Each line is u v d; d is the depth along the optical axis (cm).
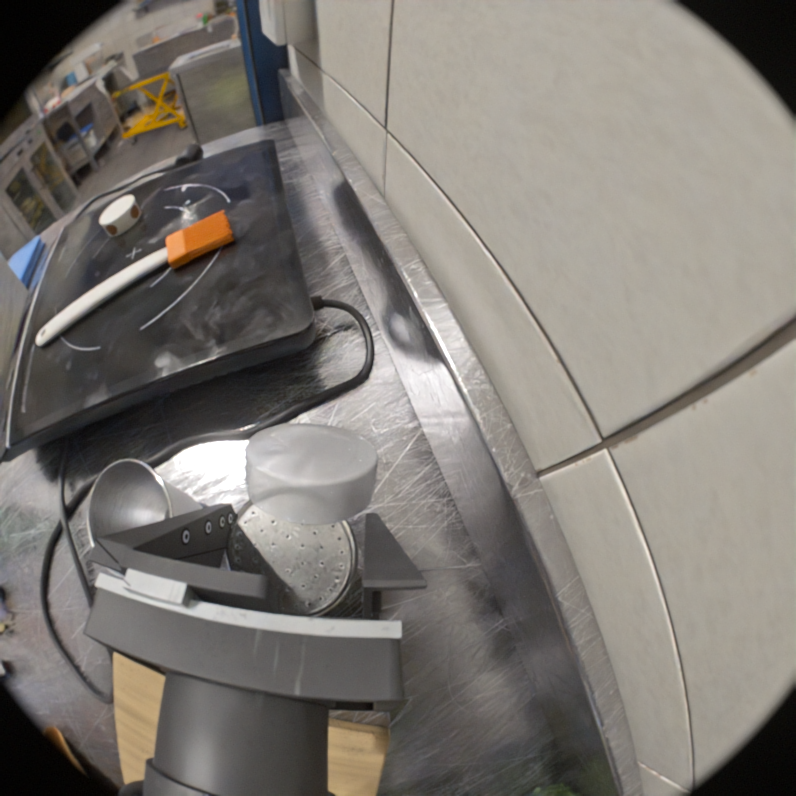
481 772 15.1
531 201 9.1
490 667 18.9
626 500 9.5
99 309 20.5
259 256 22.6
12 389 17.5
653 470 8.0
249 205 24.9
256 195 25.5
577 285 8.9
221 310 20.7
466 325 17.0
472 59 7.7
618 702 9.9
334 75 19.8
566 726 13.3
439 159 12.9
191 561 12.6
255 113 107.5
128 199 23.3
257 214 24.5
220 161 28.1
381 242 18.9
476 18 6.2
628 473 9.1
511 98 7.4
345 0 11.7
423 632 19.8
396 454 24.3
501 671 18.8
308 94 28.3
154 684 14.8
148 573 7.7
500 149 9.2
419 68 10.4
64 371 18.4
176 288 21.4
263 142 29.6
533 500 13.7
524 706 17.6
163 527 11.5
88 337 19.6
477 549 21.1
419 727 16.9
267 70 33.9
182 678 6.3
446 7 6.7
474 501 18.6
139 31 154.3
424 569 21.5
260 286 21.6
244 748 5.0
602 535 11.1
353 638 7.8
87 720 12.2
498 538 16.6
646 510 8.6
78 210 35.3
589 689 10.4
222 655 6.7
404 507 23.0
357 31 12.9
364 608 10.2
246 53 78.8
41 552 18.0
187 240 22.0
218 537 15.9
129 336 19.7
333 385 25.9
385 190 20.5
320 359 26.7
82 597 17.5
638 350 7.5
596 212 7.0
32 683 11.6
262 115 41.3
